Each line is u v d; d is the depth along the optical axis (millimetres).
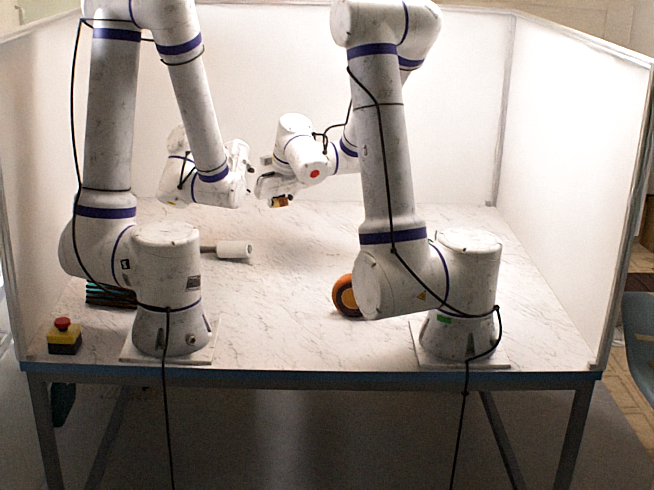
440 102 2764
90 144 1745
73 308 2007
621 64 1726
